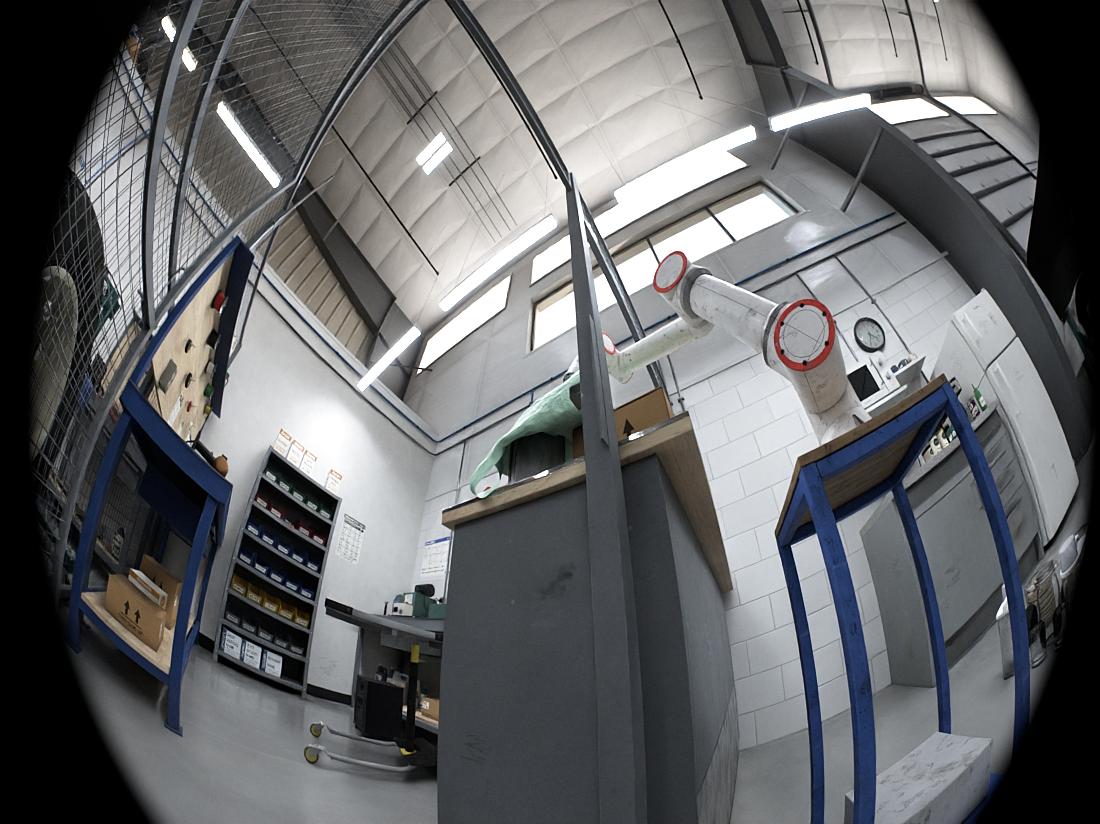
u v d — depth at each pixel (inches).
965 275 41.84
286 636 67.35
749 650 57.34
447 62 147.94
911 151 47.18
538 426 30.48
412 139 182.12
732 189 147.05
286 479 91.86
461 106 170.72
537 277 211.38
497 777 15.62
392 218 221.32
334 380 125.81
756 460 79.40
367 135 173.31
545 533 24.85
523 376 162.16
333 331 206.85
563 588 21.58
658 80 156.46
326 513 96.67
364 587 110.20
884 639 36.28
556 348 158.03
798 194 114.21
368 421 139.47
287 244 171.87
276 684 57.46
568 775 14.01
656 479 21.86
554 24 134.99
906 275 63.65
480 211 223.82
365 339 235.61
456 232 234.00
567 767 14.36
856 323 72.51
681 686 14.16
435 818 25.64
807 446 71.36
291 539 86.74
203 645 38.44
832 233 93.27
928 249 57.88
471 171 203.08
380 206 213.24
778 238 110.20
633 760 10.84
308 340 115.51
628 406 31.27
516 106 165.31
